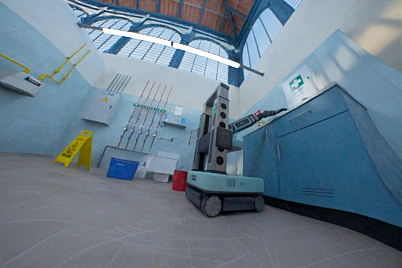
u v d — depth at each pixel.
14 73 1.063
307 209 0.627
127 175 1.344
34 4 1.181
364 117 0.561
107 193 0.634
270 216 0.643
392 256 0.280
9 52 1.087
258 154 1.194
